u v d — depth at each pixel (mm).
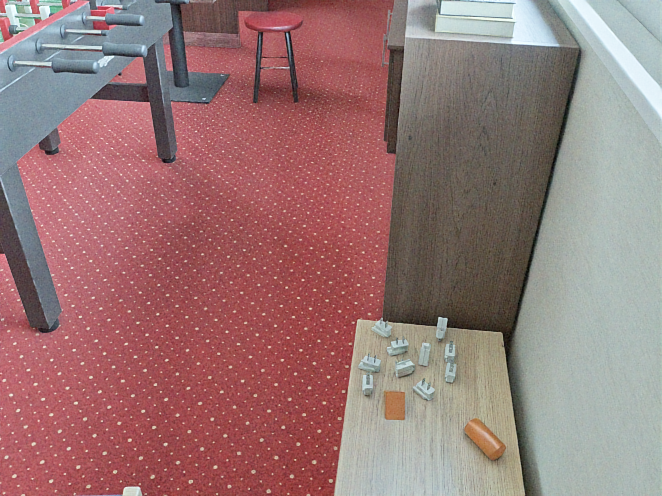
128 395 1827
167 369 1916
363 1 5641
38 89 1767
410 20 1246
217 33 4432
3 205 1736
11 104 1647
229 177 2911
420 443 1229
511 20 1154
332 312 2148
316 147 3184
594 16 1029
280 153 3121
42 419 1747
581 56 1152
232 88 3829
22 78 1685
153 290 2226
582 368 1003
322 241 2497
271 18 3494
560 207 1218
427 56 1170
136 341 2013
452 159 1286
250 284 2265
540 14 1311
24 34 1698
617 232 898
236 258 2393
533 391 1306
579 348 1027
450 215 1364
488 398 1327
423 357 1396
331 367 1937
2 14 2005
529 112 1209
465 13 1167
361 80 3982
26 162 3001
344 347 2010
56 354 1956
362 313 2147
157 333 2045
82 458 1645
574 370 1043
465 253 1417
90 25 2028
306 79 3978
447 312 1522
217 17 4367
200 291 2227
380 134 3325
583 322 1018
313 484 1599
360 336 1477
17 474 1599
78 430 1719
